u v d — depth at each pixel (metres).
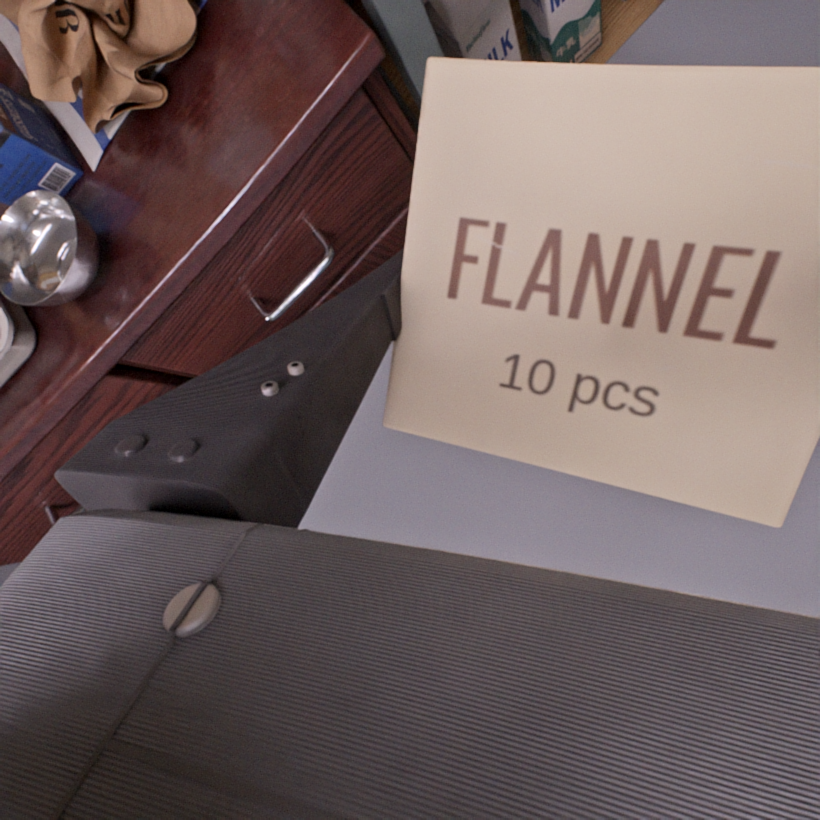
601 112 0.109
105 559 0.063
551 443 0.130
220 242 0.455
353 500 0.516
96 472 0.081
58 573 0.063
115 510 0.072
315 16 0.417
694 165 0.107
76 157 0.504
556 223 0.117
